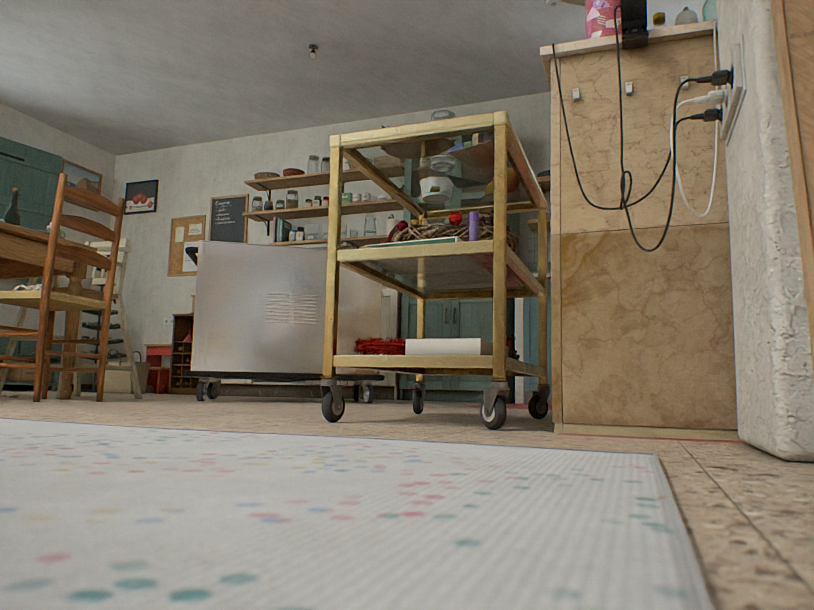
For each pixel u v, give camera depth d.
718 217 1.214
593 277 1.284
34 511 0.352
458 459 0.675
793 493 0.517
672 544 0.312
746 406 0.995
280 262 3.345
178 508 0.378
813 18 0.747
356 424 1.385
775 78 0.821
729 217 1.129
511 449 0.810
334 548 0.291
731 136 1.074
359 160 1.603
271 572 0.251
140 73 4.831
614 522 0.365
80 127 5.869
